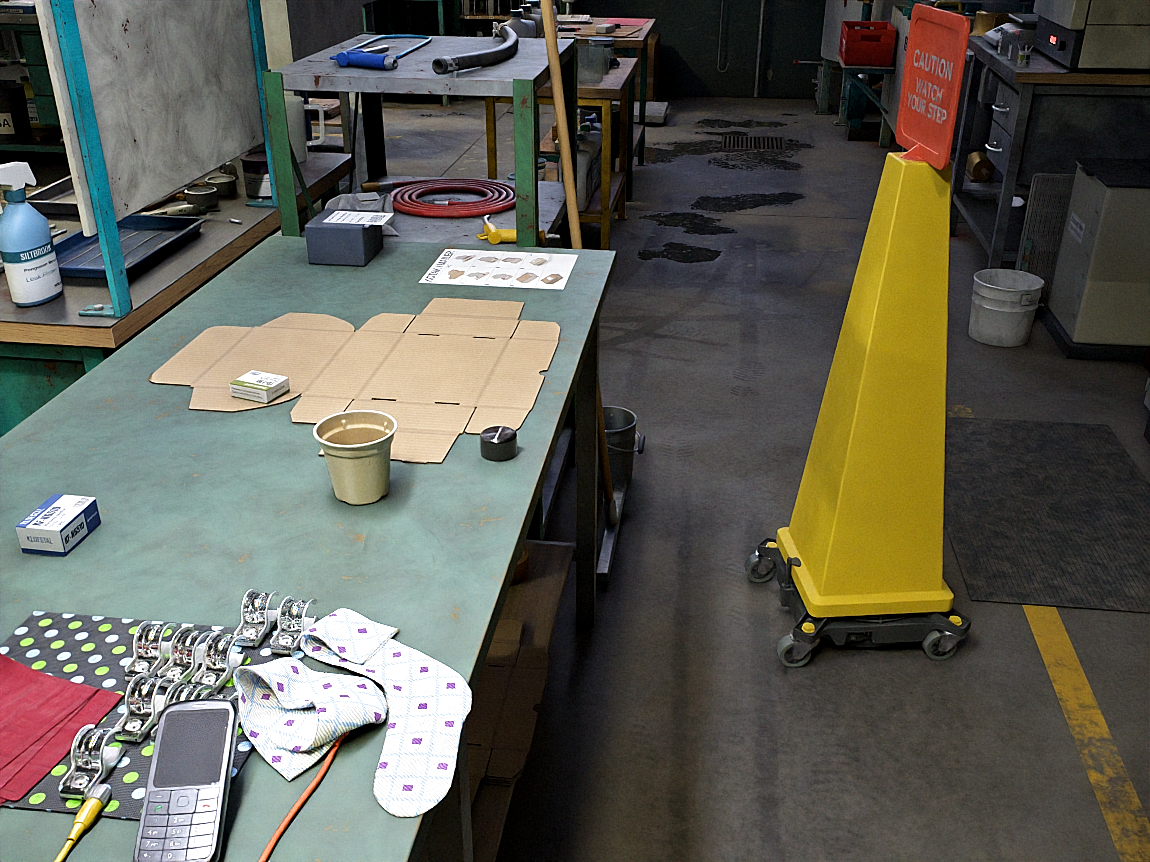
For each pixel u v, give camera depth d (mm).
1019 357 3881
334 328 1753
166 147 1934
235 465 1350
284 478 1322
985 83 4984
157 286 1937
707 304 4356
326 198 2861
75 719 937
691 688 2291
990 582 2634
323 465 1351
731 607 2546
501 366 1619
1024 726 2194
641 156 6431
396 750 904
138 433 1427
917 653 2398
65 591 1112
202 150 2066
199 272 2054
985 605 2557
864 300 2160
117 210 1791
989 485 3054
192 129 2023
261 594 1051
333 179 2723
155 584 1123
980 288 3943
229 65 2156
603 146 4548
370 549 1183
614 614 2520
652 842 1926
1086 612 2535
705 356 3882
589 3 8287
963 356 3888
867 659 2379
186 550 1180
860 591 2327
